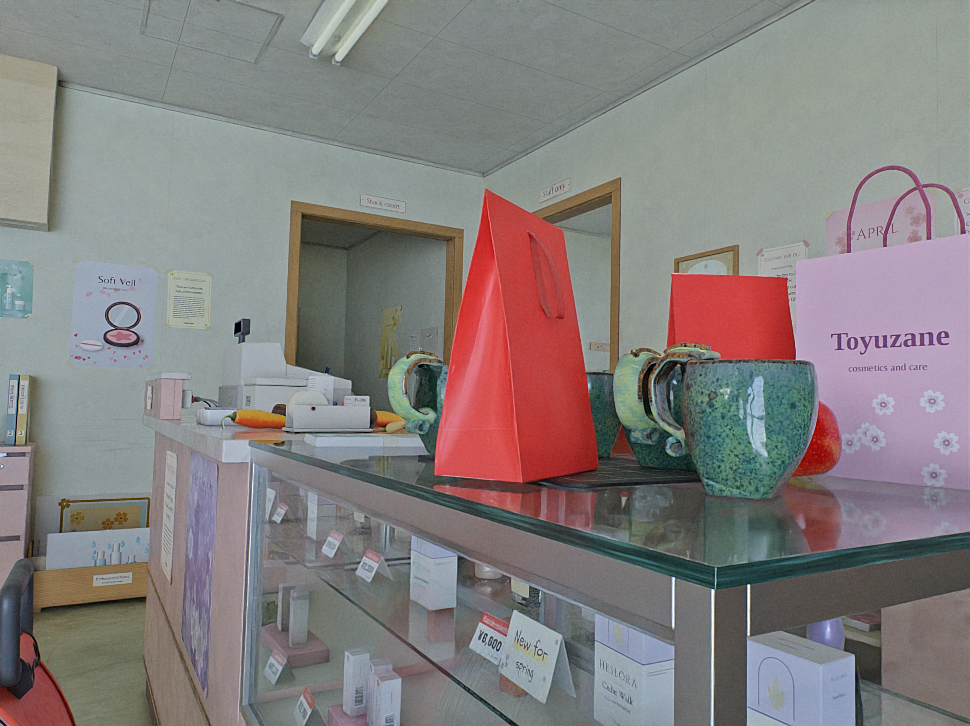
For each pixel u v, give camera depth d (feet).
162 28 9.403
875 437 2.138
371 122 12.400
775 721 1.473
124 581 10.733
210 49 9.938
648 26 9.058
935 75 7.022
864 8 7.714
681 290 2.824
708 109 9.604
